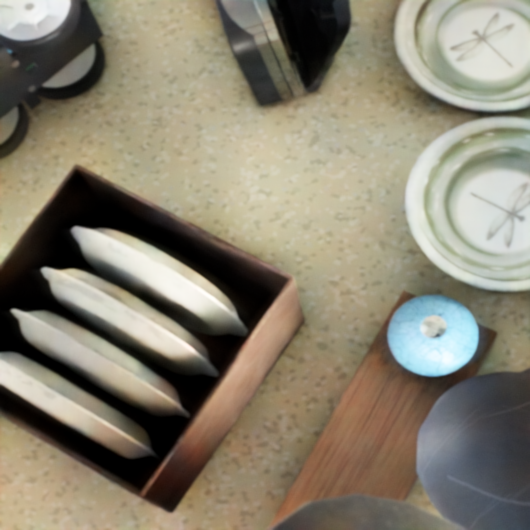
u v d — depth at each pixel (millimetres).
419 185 603
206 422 539
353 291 610
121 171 642
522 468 118
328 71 619
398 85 643
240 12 574
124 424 526
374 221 621
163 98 653
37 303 608
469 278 582
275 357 592
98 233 536
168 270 524
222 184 634
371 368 570
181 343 527
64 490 591
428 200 607
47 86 649
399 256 613
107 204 602
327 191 628
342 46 654
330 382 596
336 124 639
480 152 615
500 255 599
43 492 592
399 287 608
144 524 582
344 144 635
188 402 597
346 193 627
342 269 614
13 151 650
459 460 122
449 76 632
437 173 611
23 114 645
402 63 623
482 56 635
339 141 636
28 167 648
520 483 118
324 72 615
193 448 545
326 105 643
